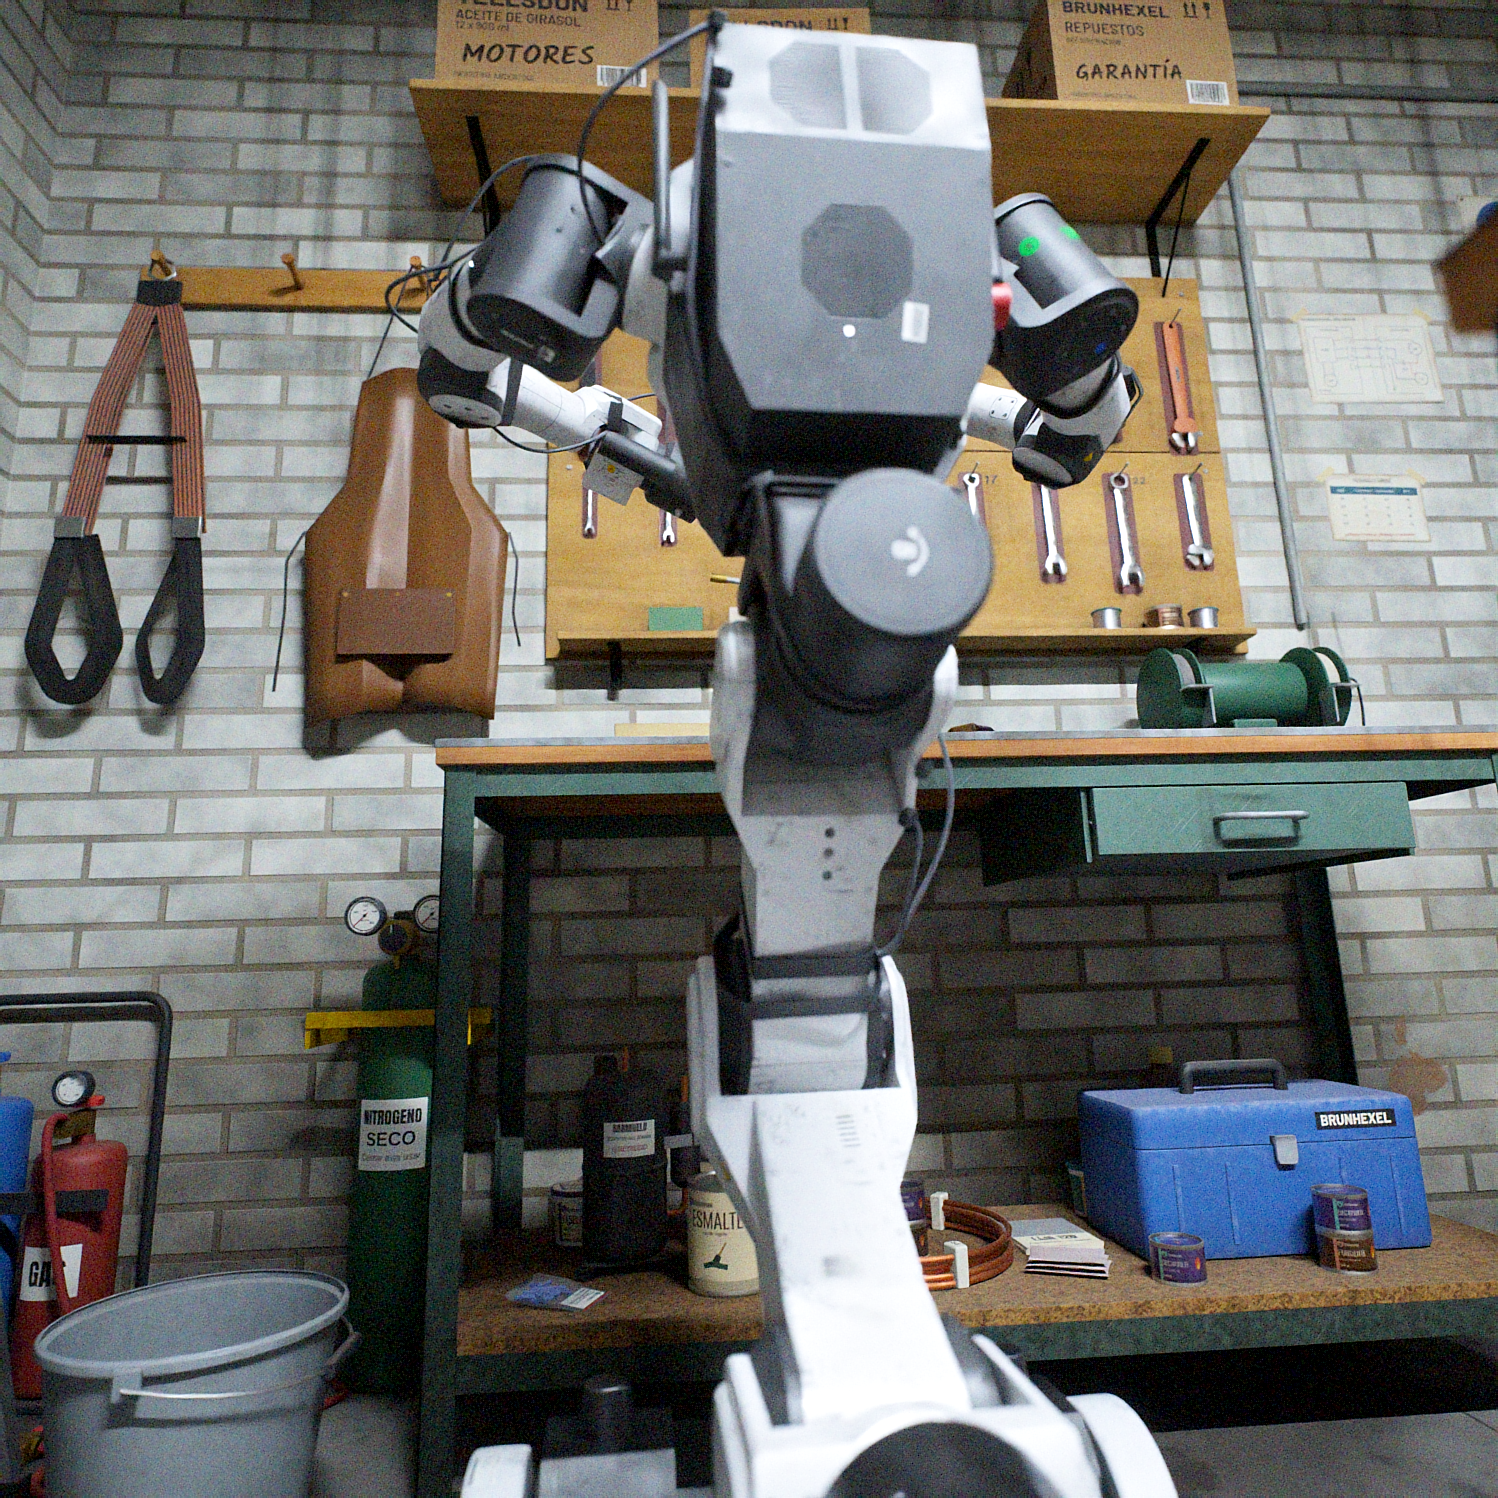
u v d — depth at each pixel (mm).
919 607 579
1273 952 1859
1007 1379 638
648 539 1940
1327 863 1559
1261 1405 1341
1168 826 1351
